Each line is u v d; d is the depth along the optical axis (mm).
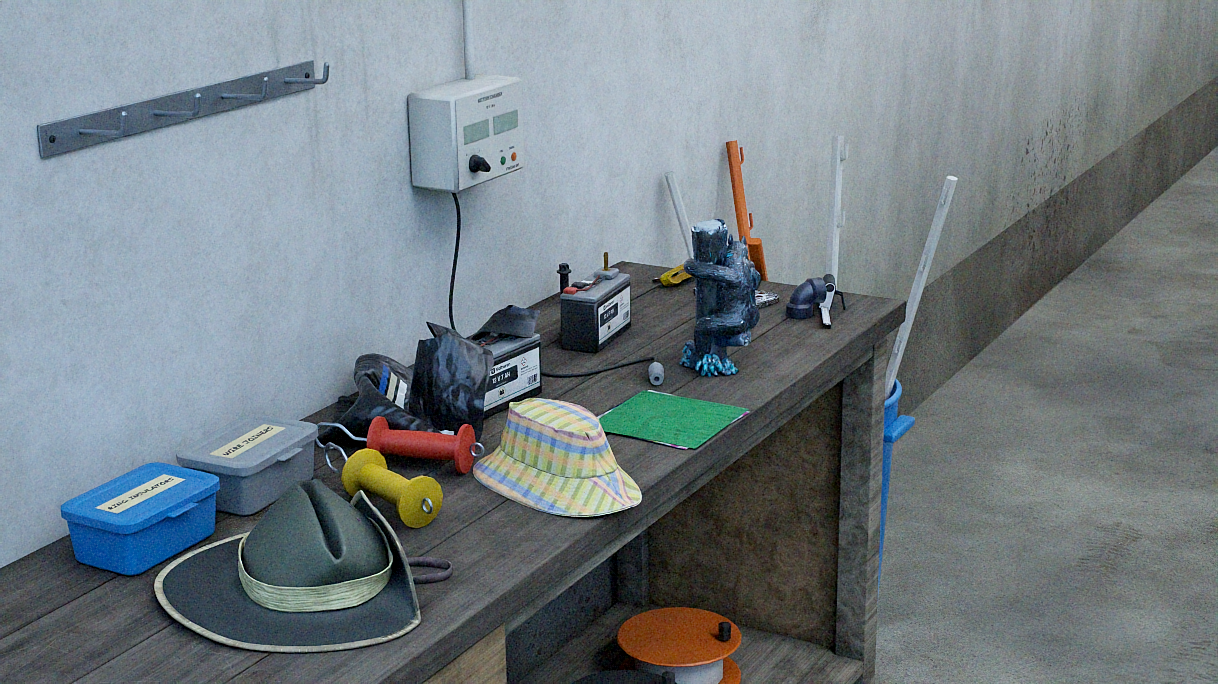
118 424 2345
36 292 2190
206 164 2419
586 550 2284
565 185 3250
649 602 3615
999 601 3978
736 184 3783
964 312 5400
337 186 2673
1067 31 5925
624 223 3465
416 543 2250
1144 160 7139
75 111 2202
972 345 5517
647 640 3288
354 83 2673
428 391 2582
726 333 2799
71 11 2173
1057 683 3629
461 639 2052
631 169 3458
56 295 2219
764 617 3487
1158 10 6980
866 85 4449
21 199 2148
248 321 2541
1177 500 4491
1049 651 3757
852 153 4434
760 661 3381
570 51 3198
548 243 3228
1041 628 3855
